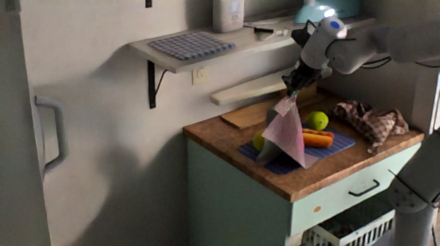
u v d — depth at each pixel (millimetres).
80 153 1879
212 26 1998
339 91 2365
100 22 1760
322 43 1518
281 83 2138
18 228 1074
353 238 2116
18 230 1076
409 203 1325
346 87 2329
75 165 1883
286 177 1802
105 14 1761
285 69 2254
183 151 2142
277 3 2168
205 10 1981
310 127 2062
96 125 1879
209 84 2106
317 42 1532
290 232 1791
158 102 1997
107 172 1969
